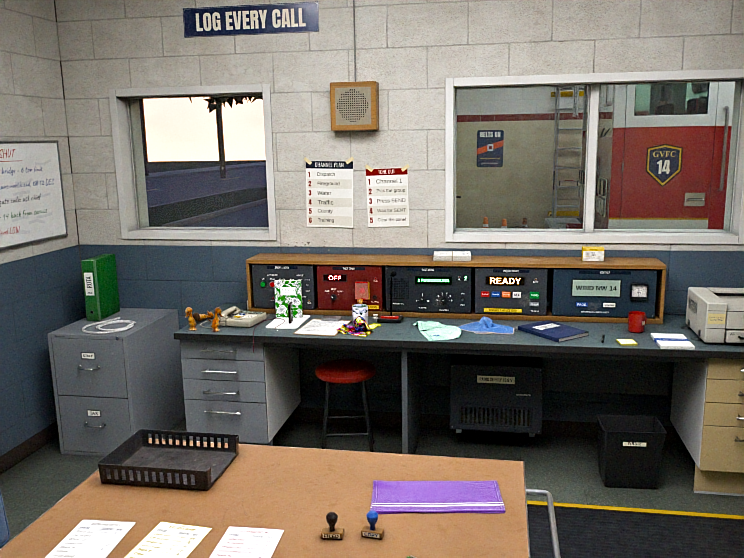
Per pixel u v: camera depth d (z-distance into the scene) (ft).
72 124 13.925
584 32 11.969
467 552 5.546
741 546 9.753
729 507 10.789
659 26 11.749
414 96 12.668
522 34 12.147
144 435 7.526
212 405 12.207
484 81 12.368
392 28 12.502
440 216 13.013
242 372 11.983
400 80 12.656
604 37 11.931
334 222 13.367
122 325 13.088
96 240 14.329
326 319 12.467
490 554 5.514
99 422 12.772
